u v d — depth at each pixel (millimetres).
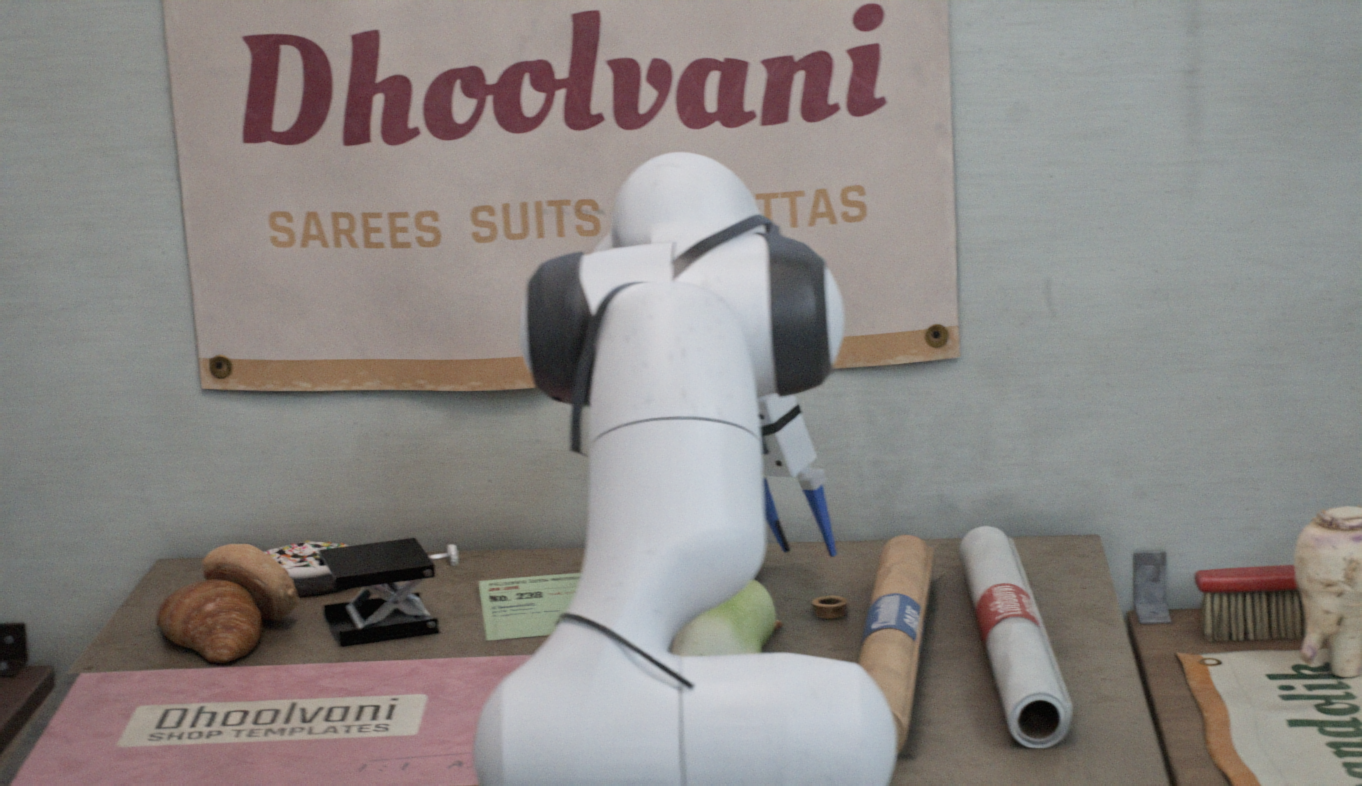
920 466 2740
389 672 2375
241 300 2729
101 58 2687
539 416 2750
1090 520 2743
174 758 2204
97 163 2713
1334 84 2625
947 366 2713
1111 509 2739
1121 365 2703
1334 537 2483
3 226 2734
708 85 2649
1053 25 2626
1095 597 2539
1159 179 2656
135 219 2724
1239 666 2576
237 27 2664
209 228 2715
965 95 2647
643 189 1954
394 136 2672
